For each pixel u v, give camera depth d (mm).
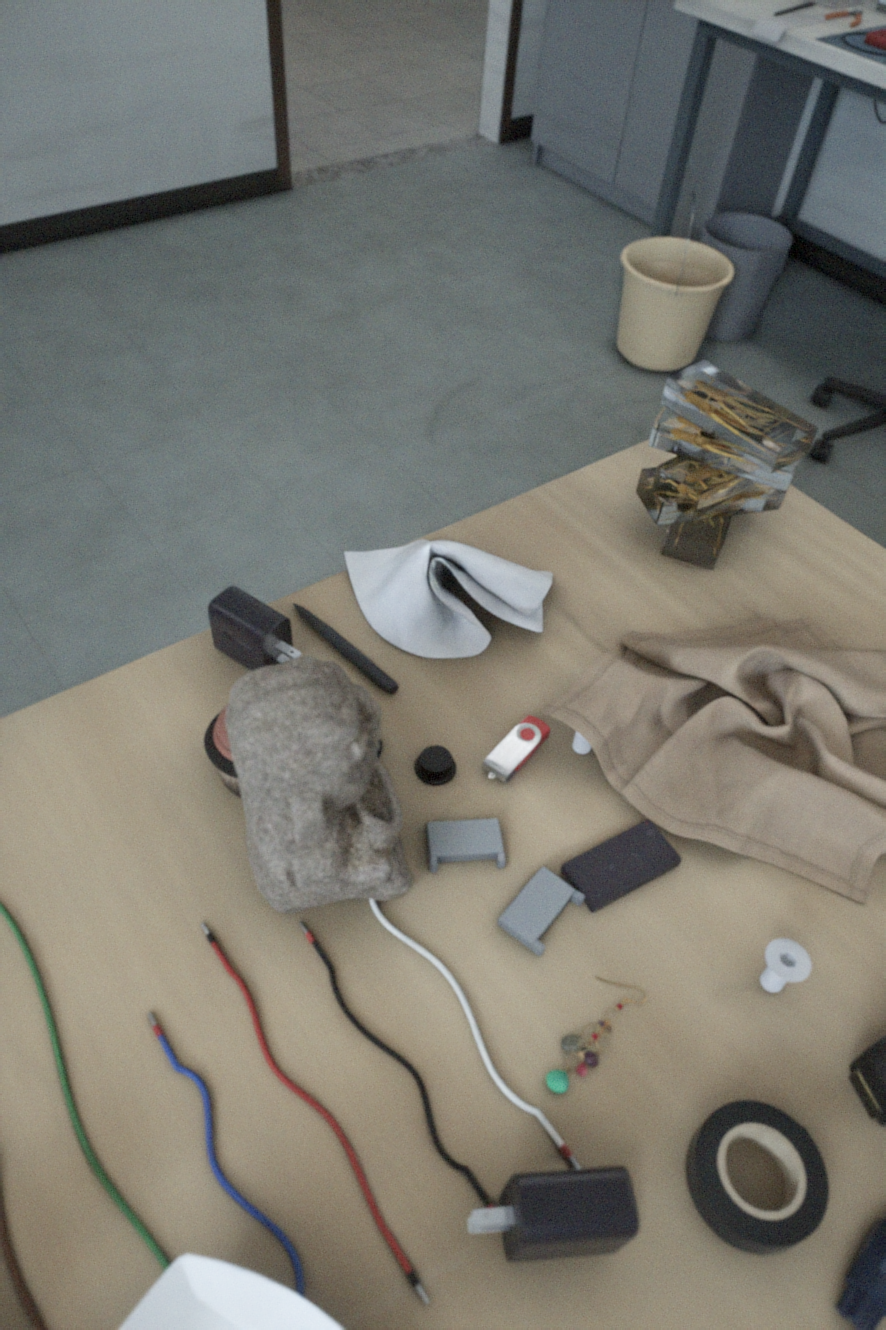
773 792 567
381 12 4640
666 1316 415
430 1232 431
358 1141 455
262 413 2329
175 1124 455
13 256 2783
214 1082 469
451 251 2972
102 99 2691
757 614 715
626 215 3230
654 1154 459
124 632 1820
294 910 526
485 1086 475
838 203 2893
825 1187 436
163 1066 472
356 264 2877
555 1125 465
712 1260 430
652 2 2786
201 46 2757
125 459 2176
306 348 2541
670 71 2832
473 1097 471
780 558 760
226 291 2720
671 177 2511
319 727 417
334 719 423
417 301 2748
